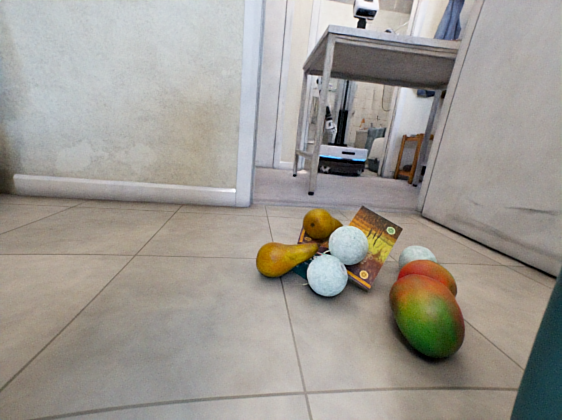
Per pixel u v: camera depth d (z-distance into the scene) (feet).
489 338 1.370
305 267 1.726
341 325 1.338
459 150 3.115
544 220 2.242
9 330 1.147
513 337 1.404
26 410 0.861
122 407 0.871
